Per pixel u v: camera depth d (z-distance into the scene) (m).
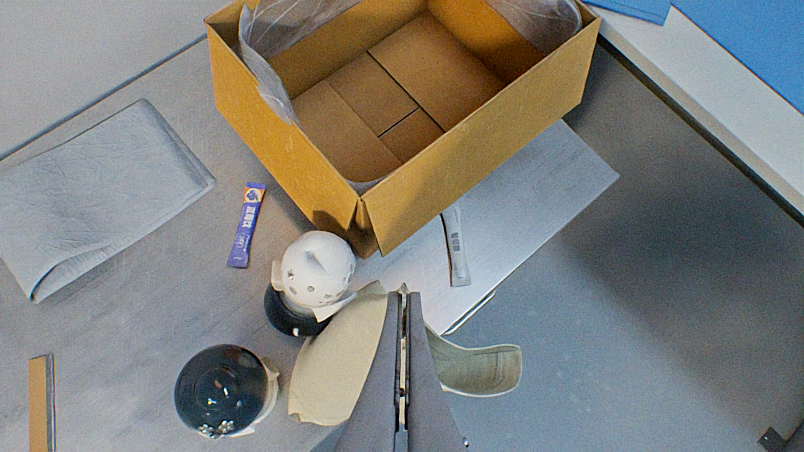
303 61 0.682
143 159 0.693
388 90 0.751
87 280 0.642
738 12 0.835
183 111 0.726
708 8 0.834
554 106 0.611
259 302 0.645
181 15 0.769
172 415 0.598
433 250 0.680
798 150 0.762
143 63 0.790
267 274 0.657
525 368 1.420
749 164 0.778
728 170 1.658
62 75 0.711
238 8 0.533
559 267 1.520
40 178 0.657
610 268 1.528
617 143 1.668
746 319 1.501
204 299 0.643
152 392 0.604
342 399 0.442
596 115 1.697
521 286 1.495
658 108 1.720
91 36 0.695
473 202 0.706
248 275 0.656
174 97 0.732
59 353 0.613
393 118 0.736
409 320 0.161
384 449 0.122
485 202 0.707
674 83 0.793
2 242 0.630
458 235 0.678
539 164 0.730
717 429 1.396
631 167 1.642
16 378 0.601
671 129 1.696
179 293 0.643
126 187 0.678
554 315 1.473
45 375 0.601
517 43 0.678
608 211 1.588
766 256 1.569
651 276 1.527
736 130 0.767
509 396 1.394
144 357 0.616
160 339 0.624
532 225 0.699
